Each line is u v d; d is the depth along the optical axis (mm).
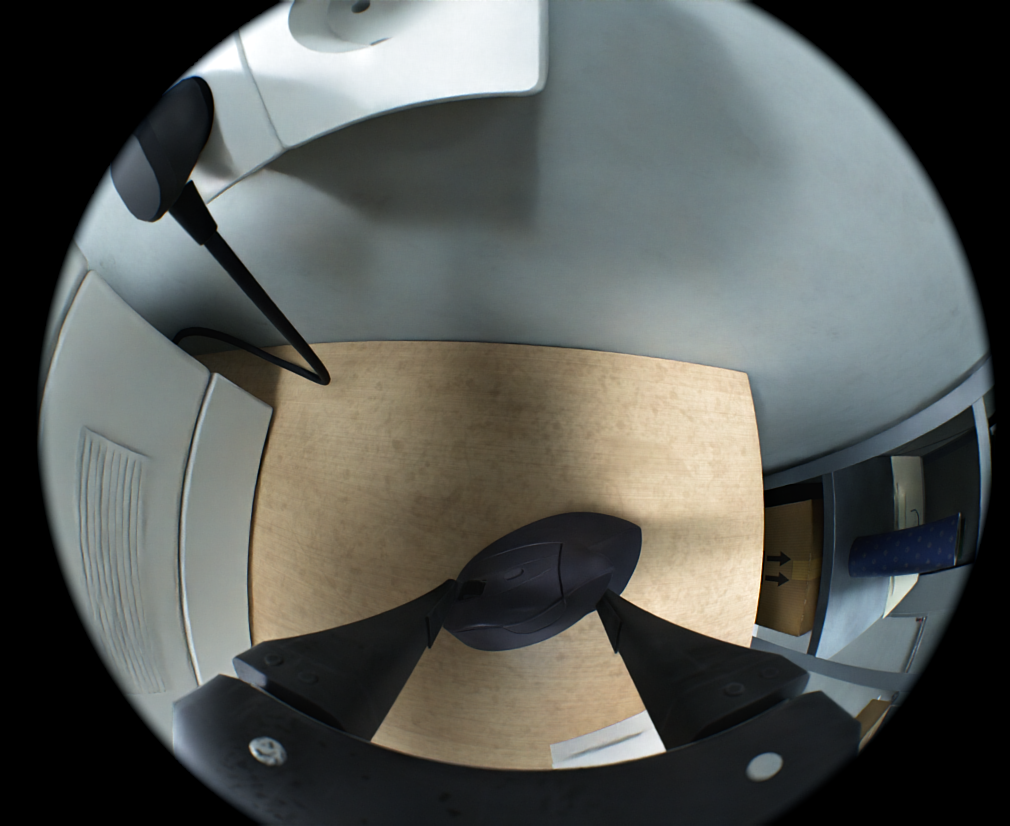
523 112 66
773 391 224
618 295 156
